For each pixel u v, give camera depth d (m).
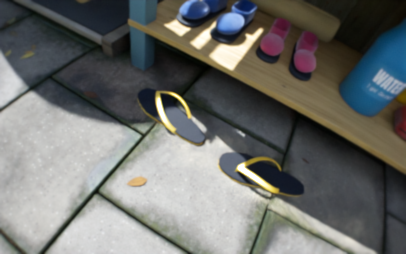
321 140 0.775
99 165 0.562
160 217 0.517
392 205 0.667
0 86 0.635
